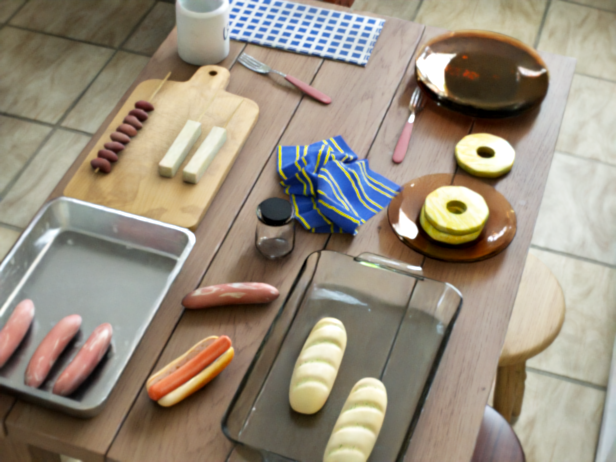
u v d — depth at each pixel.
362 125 1.783
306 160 1.662
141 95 1.790
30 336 1.443
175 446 1.334
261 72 1.874
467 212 1.597
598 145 2.962
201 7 1.886
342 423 1.315
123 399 1.381
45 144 2.878
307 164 1.657
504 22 3.364
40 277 1.519
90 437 1.338
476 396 1.405
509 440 1.718
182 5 1.856
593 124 3.026
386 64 1.904
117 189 1.629
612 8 3.456
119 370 1.350
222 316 1.485
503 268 1.568
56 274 1.524
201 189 1.636
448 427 1.369
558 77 1.900
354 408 1.332
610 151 2.946
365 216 1.630
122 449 1.327
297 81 1.841
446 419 1.378
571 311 2.530
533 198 1.675
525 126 1.799
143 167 1.666
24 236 1.507
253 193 1.659
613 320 2.514
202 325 1.472
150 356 1.432
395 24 1.993
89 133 2.918
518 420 2.306
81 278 1.521
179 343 1.449
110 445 1.336
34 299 1.490
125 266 1.540
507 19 3.377
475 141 1.743
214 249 1.573
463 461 1.334
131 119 1.717
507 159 1.715
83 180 1.640
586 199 2.805
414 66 1.903
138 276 1.528
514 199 1.672
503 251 1.592
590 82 3.164
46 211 1.550
